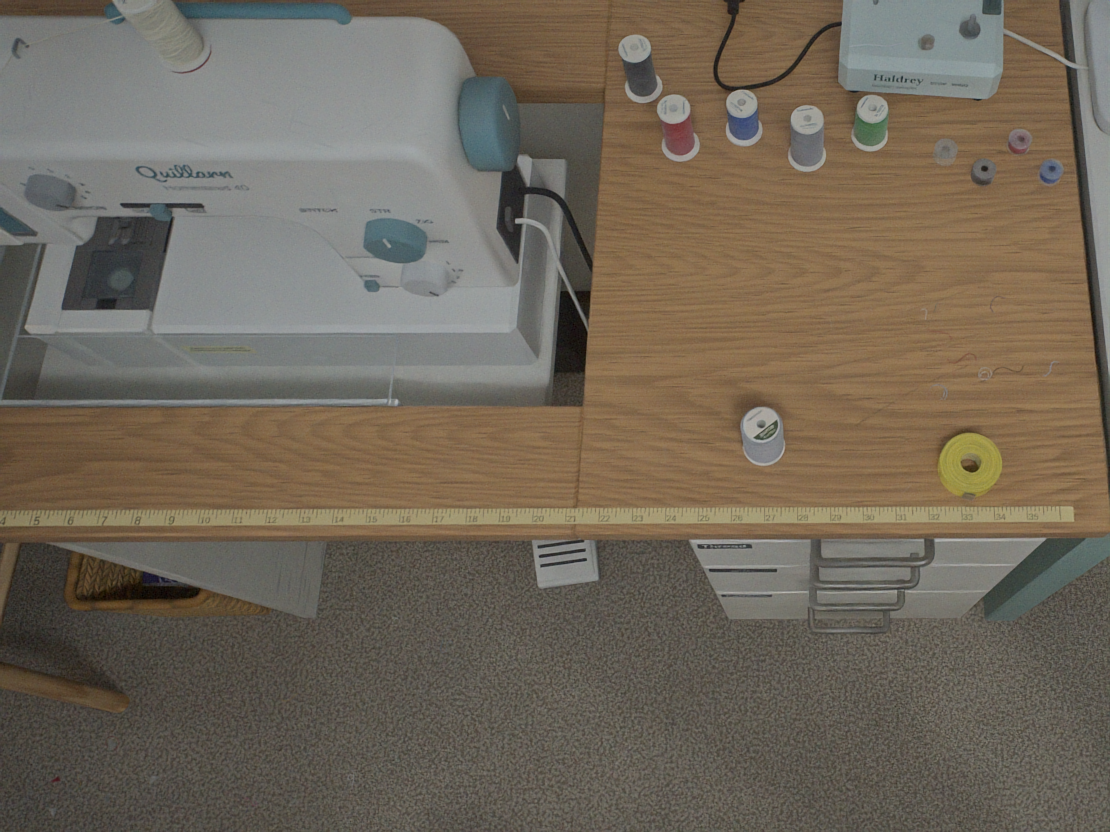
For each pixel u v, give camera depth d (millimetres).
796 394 824
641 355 833
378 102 667
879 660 1501
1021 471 806
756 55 928
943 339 841
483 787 1438
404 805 1429
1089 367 835
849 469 804
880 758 1457
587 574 1503
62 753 1445
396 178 685
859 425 816
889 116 909
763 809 1434
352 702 1472
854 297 852
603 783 1442
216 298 844
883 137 889
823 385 827
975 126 907
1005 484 802
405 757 1449
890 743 1464
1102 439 816
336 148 658
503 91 703
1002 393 826
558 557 1500
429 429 810
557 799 1434
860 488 800
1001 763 1457
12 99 664
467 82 697
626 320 843
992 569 1068
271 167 671
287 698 1473
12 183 687
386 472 799
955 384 828
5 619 1503
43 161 663
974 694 1487
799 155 872
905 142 901
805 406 821
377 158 663
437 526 786
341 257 796
